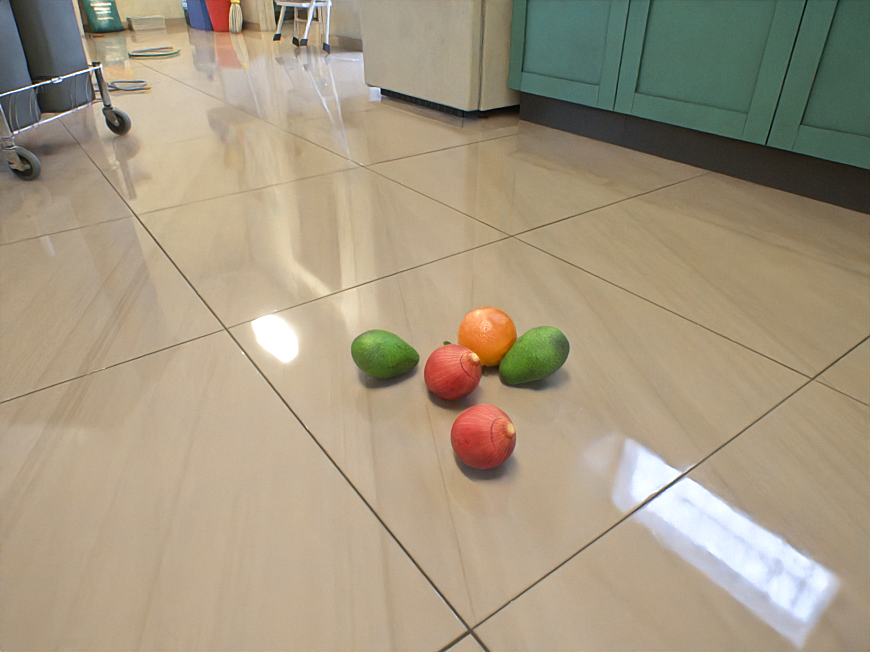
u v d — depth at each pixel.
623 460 0.671
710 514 0.603
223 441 0.705
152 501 0.627
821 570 0.545
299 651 0.488
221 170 1.615
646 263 1.098
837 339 0.875
